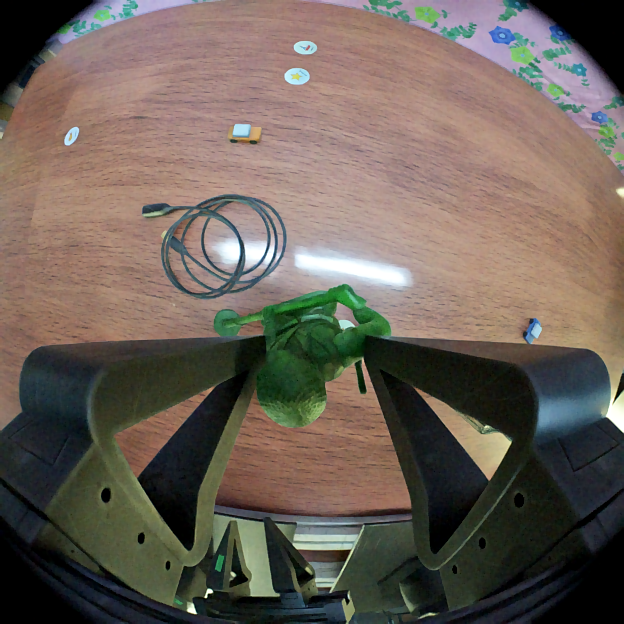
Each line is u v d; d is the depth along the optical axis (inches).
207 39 9.07
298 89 10.10
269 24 9.18
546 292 12.49
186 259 10.92
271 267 11.25
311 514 13.36
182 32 8.75
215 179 10.52
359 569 12.42
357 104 10.40
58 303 10.56
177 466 2.09
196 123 10.00
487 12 6.06
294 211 10.99
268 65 9.74
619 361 14.60
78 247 10.30
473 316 12.25
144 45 8.61
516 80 10.44
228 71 9.63
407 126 10.71
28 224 9.70
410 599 10.76
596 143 11.34
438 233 11.55
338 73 10.06
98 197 10.06
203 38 9.02
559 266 12.36
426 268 11.73
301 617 5.49
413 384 2.31
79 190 9.85
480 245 11.77
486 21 6.84
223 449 2.47
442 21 8.42
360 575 12.57
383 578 12.80
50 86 7.98
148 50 8.75
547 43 5.72
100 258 10.52
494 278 12.07
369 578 12.74
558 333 12.99
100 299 10.79
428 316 12.05
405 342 2.52
